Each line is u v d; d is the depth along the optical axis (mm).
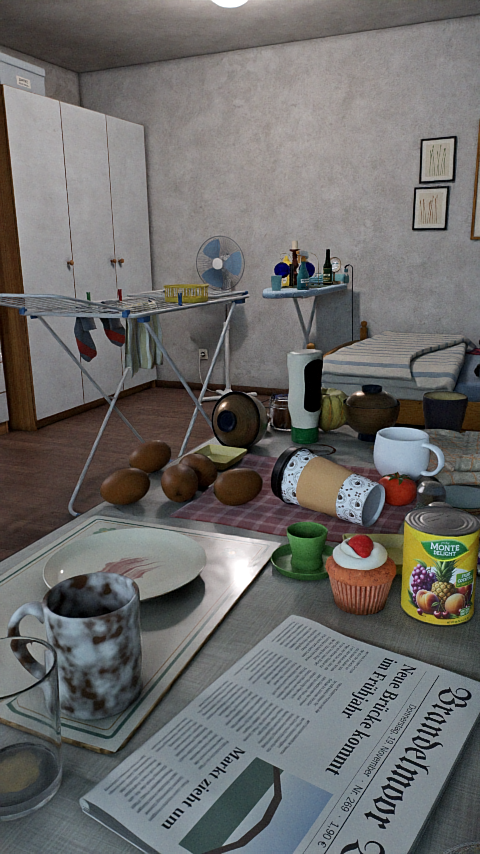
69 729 534
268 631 673
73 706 540
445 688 571
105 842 436
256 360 5184
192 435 4118
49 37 4326
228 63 4718
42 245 4152
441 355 3801
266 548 851
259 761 493
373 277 4669
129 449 3850
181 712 542
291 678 584
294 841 427
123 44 4499
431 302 4552
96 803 452
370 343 4089
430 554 662
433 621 677
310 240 4786
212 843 426
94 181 4569
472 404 3363
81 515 978
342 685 577
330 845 423
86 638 520
